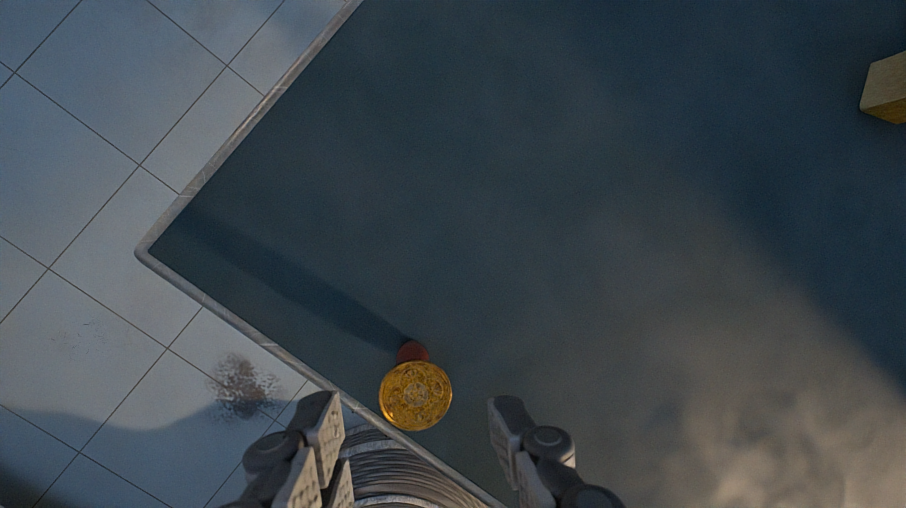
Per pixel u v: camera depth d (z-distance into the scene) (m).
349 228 0.196
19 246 0.796
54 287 0.809
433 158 0.201
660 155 0.220
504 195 0.208
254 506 0.078
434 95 0.199
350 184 0.195
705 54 0.221
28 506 0.822
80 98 0.799
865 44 0.237
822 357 0.244
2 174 0.785
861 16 0.236
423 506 0.746
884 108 0.230
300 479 0.087
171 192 0.833
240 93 0.844
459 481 0.217
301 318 0.195
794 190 0.235
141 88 0.815
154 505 0.860
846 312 0.245
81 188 0.808
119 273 0.826
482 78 0.203
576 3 0.208
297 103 0.190
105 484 0.843
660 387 0.228
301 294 0.194
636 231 0.220
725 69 0.224
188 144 0.834
